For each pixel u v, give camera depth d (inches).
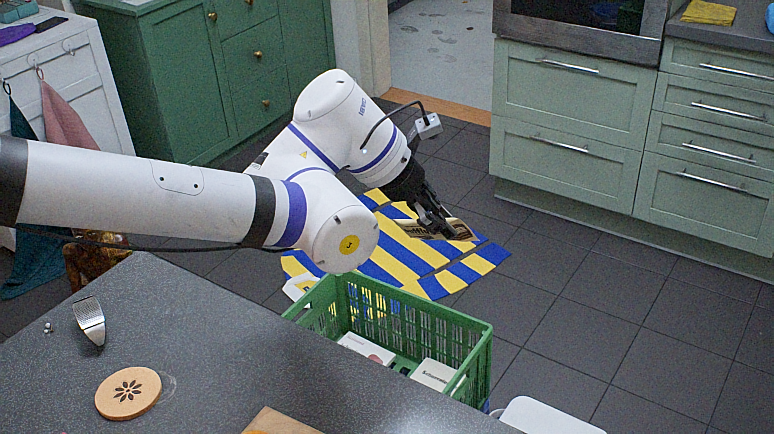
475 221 117.09
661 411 84.89
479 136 139.26
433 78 161.15
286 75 141.69
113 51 117.20
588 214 113.47
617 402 86.28
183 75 120.29
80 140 111.63
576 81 100.21
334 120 39.79
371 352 78.76
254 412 42.70
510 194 120.36
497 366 91.84
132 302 51.17
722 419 83.51
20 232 107.63
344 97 39.60
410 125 144.14
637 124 97.99
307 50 145.23
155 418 42.69
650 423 83.59
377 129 41.23
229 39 126.10
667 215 102.62
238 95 132.19
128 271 54.02
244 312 49.77
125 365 46.27
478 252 110.19
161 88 116.86
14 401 44.25
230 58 127.69
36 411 43.53
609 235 112.42
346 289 78.71
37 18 111.05
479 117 145.44
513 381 89.72
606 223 112.41
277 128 145.85
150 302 51.08
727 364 90.17
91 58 111.15
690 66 90.08
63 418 43.00
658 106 94.95
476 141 137.78
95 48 110.72
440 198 122.89
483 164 131.00
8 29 106.93
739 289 101.08
